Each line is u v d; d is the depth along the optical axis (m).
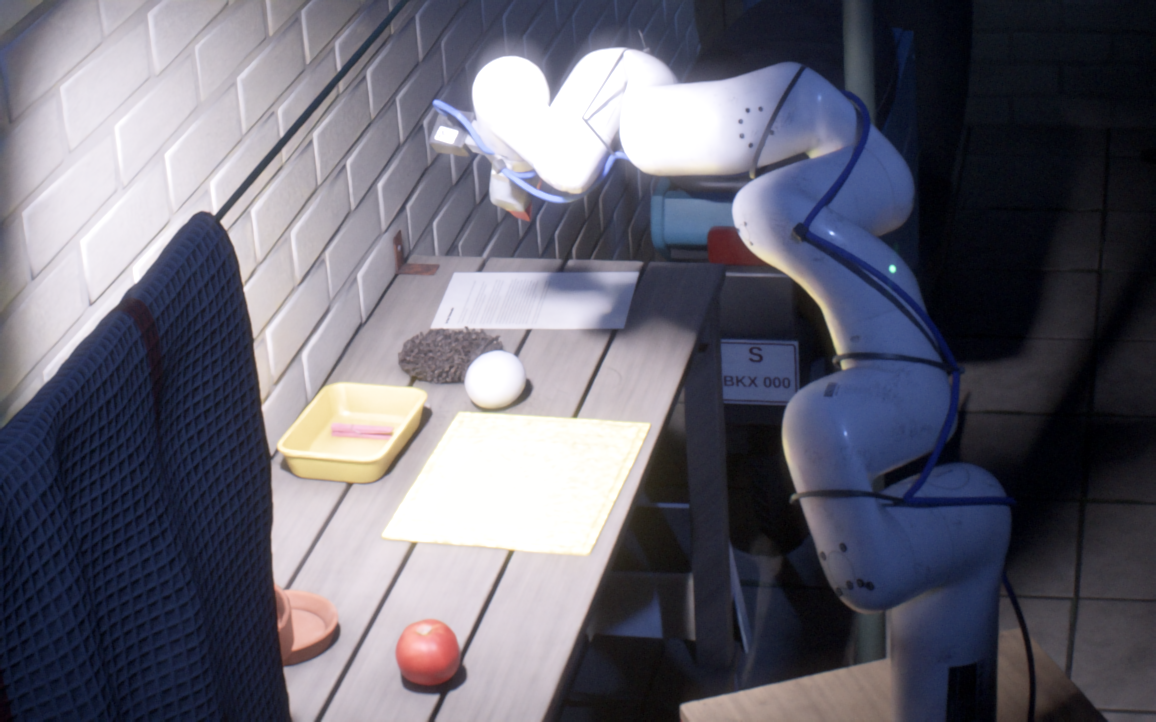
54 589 0.894
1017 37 5.719
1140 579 3.924
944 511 2.180
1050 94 5.742
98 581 0.977
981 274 5.058
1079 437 4.384
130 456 0.981
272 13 2.939
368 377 3.111
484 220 3.852
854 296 2.214
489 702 2.415
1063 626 3.822
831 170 2.288
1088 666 3.709
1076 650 3.753
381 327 3.244
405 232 3.450
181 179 2.672
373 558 2.695
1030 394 4.557
